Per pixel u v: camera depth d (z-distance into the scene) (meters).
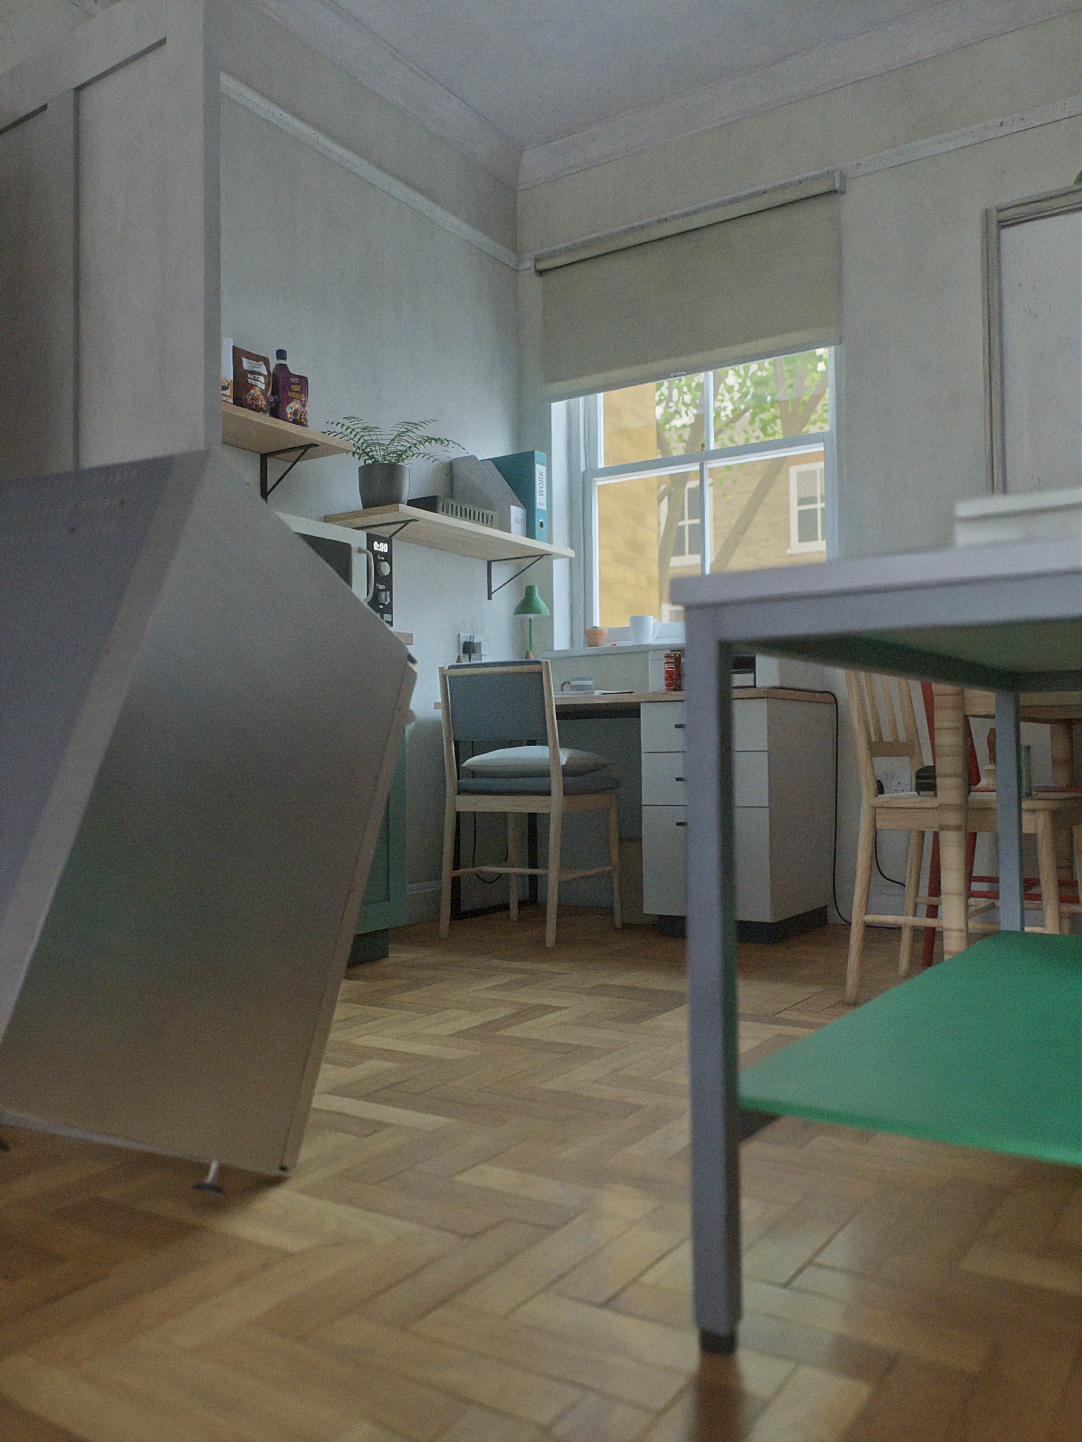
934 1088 1.138
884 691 2.858
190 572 1.415
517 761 3.622
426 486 4.078
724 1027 1.097
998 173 3.623
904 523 3.757
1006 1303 1.186
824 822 3.757
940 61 3.726
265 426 3.143
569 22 3.709
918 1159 1.608
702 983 1.106
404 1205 1.462
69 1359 1.095
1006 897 2.137
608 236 4.353
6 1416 1.001
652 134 4.251
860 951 2.597
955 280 3.686
